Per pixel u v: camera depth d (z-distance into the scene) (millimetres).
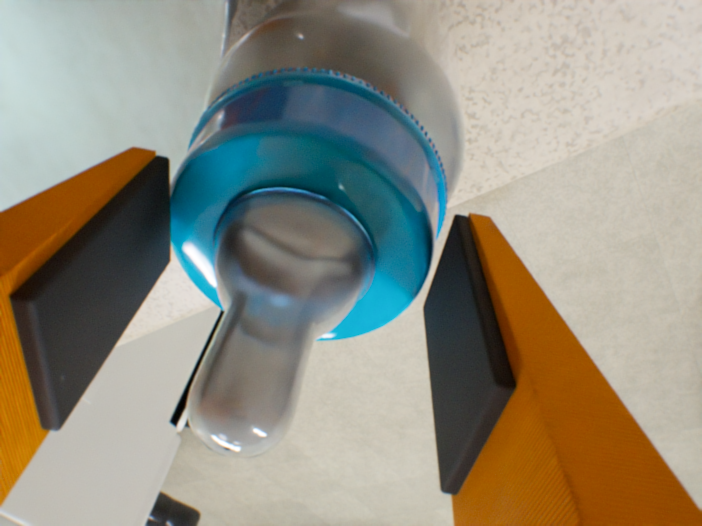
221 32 130
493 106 163
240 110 69
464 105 164
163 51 135
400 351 1642
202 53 134
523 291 54
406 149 71
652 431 1746
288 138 63
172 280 235
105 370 458
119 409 457
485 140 171
